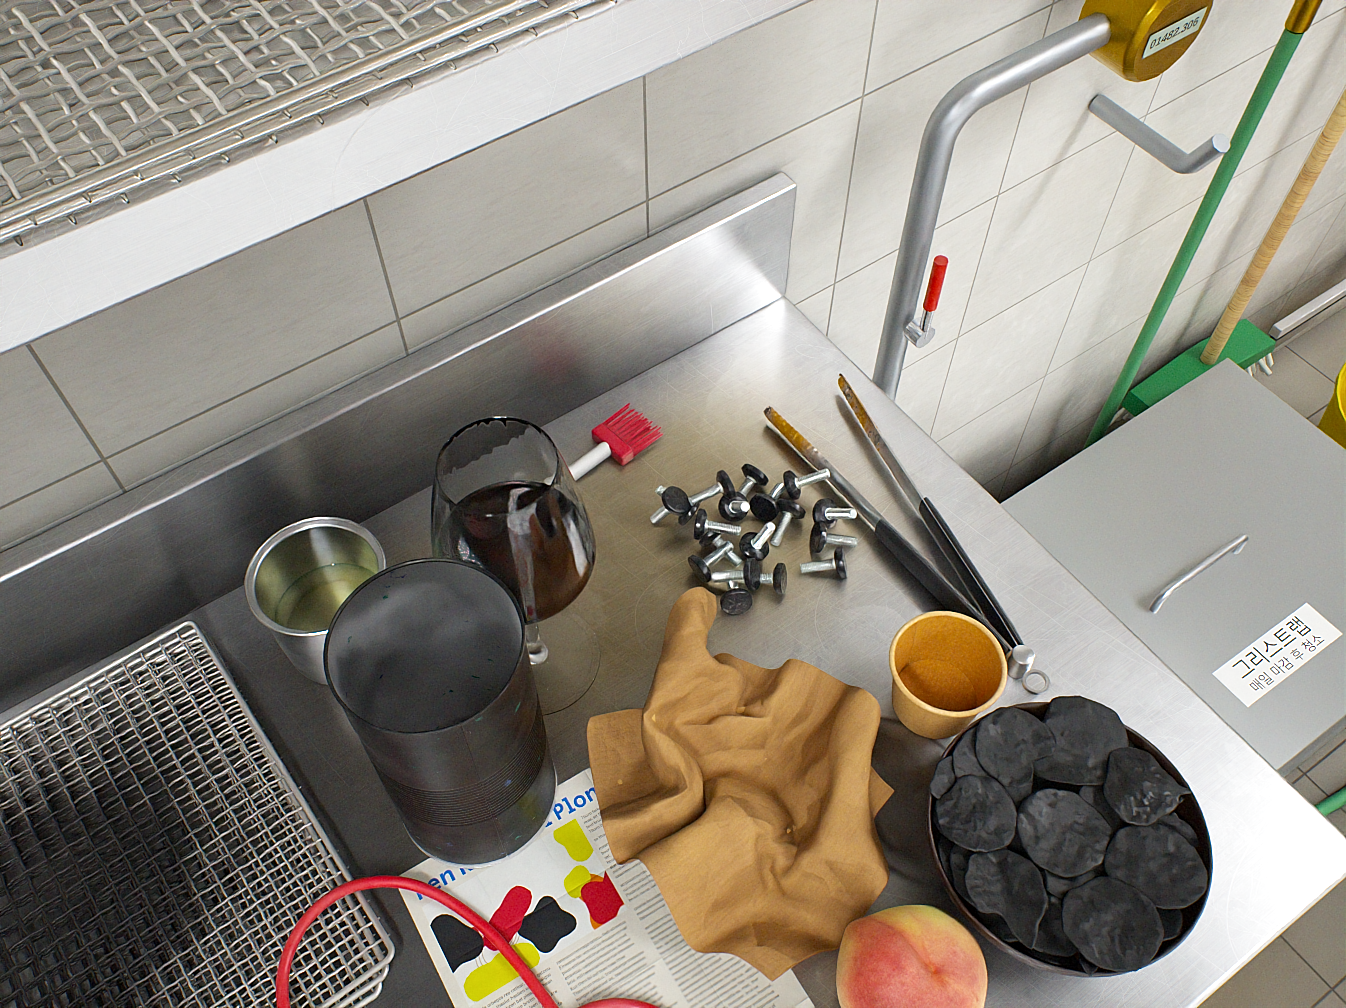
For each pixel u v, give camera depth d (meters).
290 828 0.774
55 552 0.749
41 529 0.760
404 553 0.888
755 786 0.779
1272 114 1.415
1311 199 1.688
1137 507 1.517
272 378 0.784
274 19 0.335
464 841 0.719
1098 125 1.192
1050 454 1.794
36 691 0.825
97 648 0.830
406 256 0.779
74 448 0.731
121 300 0.314
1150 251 1.485
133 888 0.750
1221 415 1.597
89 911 0.742
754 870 0.730
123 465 0.762
